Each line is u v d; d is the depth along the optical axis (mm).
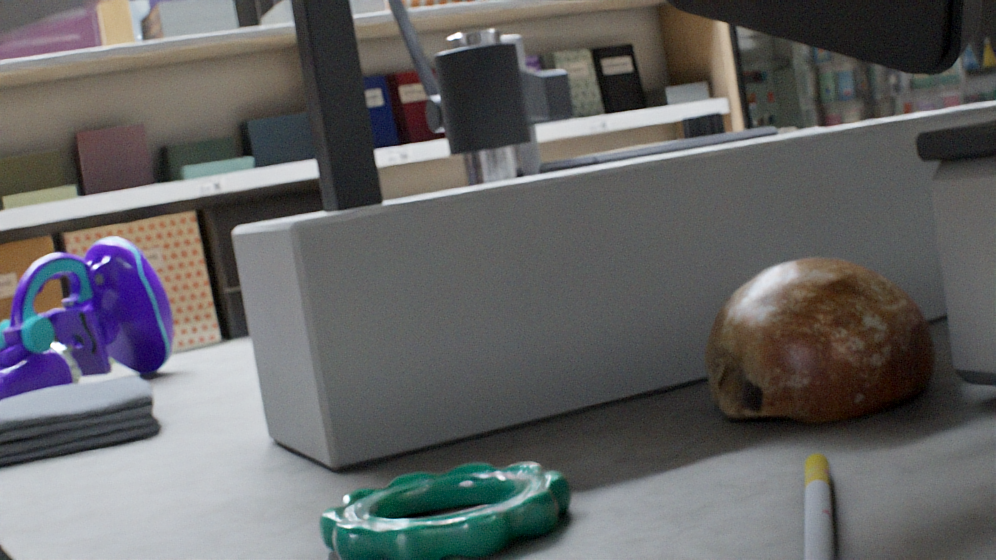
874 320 561
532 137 1092
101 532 571
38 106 2507
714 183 698
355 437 623
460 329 643
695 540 431
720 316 607
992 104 811
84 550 543
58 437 787
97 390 849
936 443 497
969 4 118
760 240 710
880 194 742
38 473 736
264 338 692
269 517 554
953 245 543
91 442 790
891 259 746
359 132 672
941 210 546
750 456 528
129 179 2489
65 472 727
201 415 857
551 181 662
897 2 118
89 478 699
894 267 747
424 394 636
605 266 673
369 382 625
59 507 636
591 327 671
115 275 1089
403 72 2715
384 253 627
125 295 1092
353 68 670
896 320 565
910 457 484
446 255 640
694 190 694
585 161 949
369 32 2648
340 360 620
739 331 585
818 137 726
